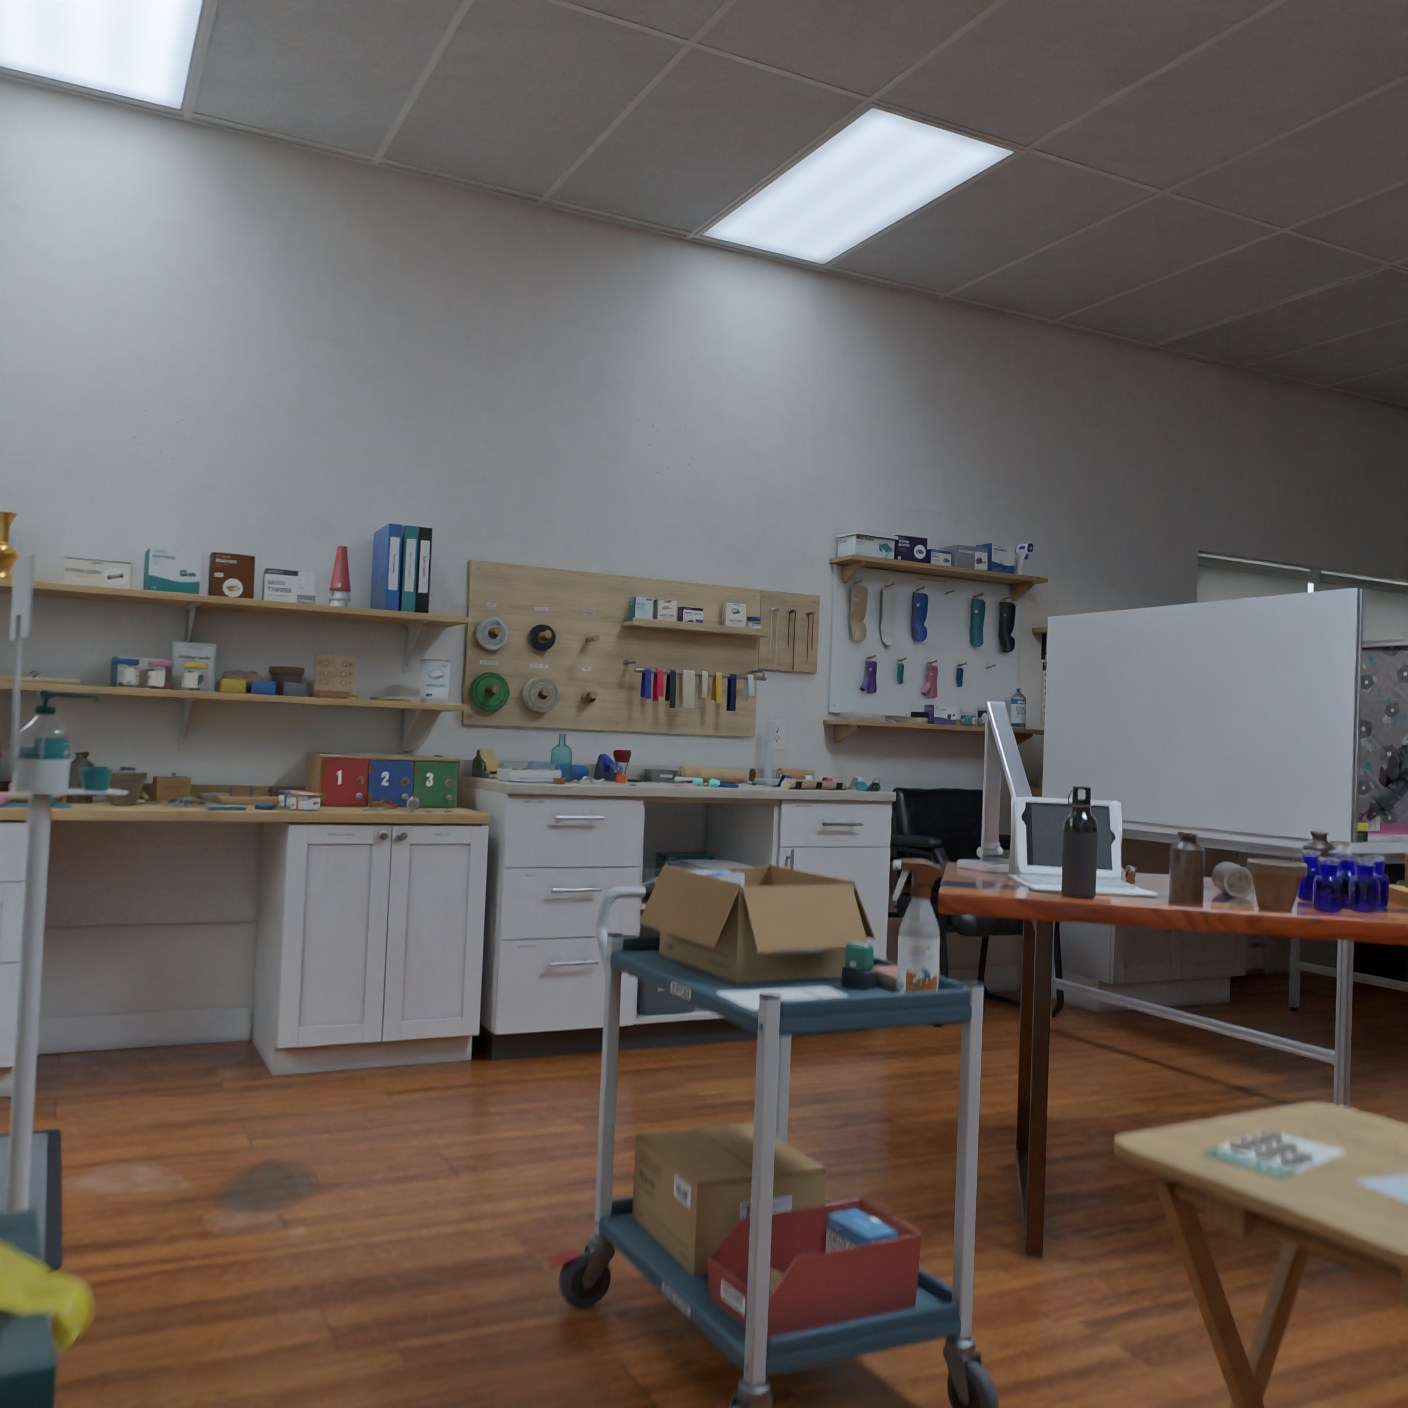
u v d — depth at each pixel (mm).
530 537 4731
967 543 5643
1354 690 3768
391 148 4349
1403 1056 4738
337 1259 2548
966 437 5645
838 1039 4634
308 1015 3842
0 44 3765
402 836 3940
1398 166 4178
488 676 4601
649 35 3584
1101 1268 2661
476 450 4640
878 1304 2028
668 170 4430
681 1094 3832
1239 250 4918
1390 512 6941
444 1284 2453
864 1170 3214
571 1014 4177
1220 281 5244
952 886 2864
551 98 3962
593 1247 2380
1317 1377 2226
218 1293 2375
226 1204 2810
